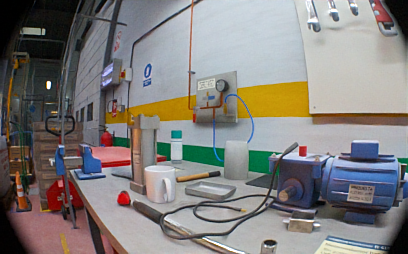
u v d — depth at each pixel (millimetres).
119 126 1986
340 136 616
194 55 1166
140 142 553
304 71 714
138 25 1776
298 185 407
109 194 520
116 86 2090
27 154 2613
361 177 290
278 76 799
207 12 1089
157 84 1449
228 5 974
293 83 752
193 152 1169
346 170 323
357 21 501
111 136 2040
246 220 394
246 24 900
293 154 492
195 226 370
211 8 1066
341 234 265
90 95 2858
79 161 665
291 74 756
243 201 514
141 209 408
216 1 1036
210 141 1076
